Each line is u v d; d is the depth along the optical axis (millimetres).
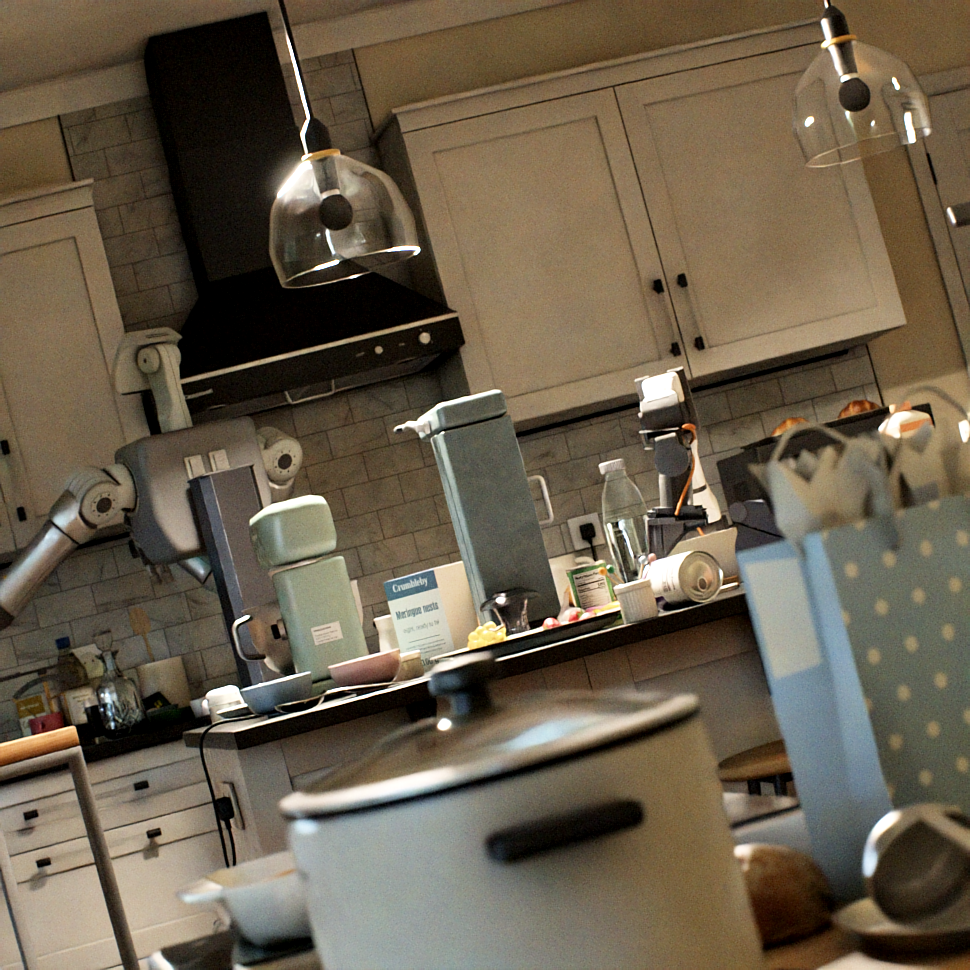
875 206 7347
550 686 4555
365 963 1422
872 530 1800
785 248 6923
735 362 6862
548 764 1378
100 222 6931
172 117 6712
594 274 6819
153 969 2056
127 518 6118
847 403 7271
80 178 6931
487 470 4727
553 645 4203
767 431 7221
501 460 4733
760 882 1726
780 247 6921
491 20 7188
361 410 7016
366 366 6529
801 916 1724
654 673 4591
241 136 6741
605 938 1376
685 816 1415
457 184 6773
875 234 6967
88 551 6848
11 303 6533
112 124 6960
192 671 6871
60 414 6532
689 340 6844
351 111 7084
